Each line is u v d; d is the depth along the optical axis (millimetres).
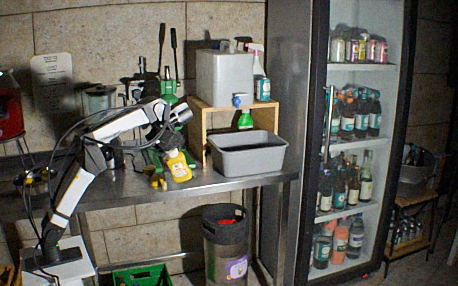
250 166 1626
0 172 1589
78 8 1572
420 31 2390
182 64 1870
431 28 2422
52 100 1665
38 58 1571
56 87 1653
